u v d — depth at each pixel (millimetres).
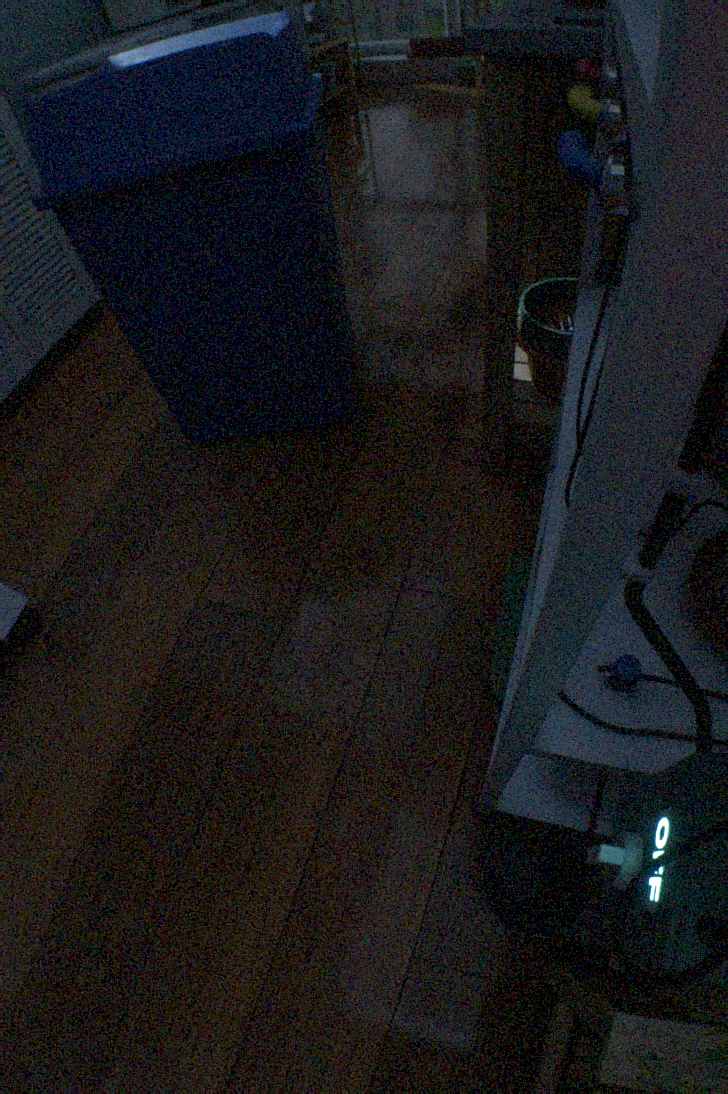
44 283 1552
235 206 854
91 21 1778
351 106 3193
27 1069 618
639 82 121
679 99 66
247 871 802
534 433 1089
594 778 600
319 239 927
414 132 2667
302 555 1137
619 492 145
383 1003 671
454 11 3161
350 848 809
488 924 720
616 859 249
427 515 1156
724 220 79
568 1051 599
